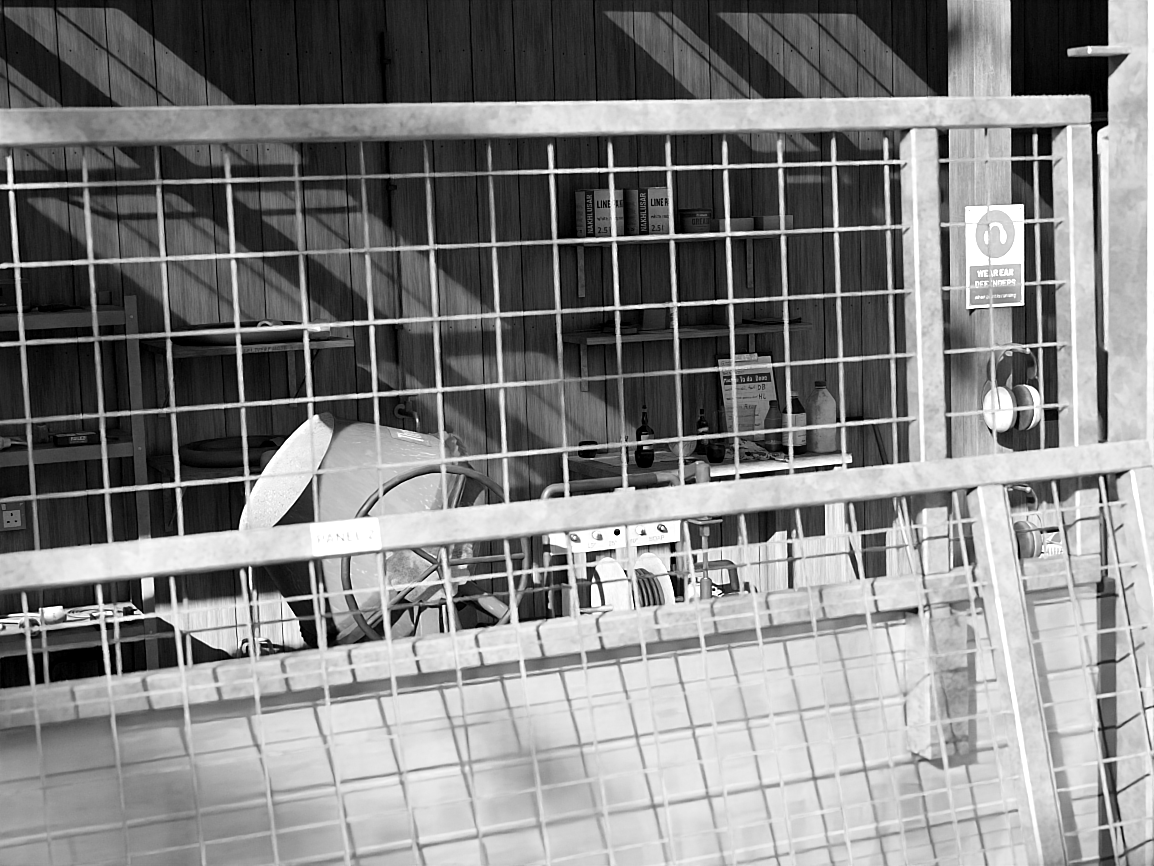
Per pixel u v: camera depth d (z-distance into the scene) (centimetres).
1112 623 174.8
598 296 659.0
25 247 581.3
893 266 705.5
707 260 674.5
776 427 653.6
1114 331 172.7
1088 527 169.8
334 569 484.6
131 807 140.3
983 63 415.9
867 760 165.7
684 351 674.4
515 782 152.5
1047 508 744.4
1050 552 690.2
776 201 683.2
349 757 146.7
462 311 639.7
